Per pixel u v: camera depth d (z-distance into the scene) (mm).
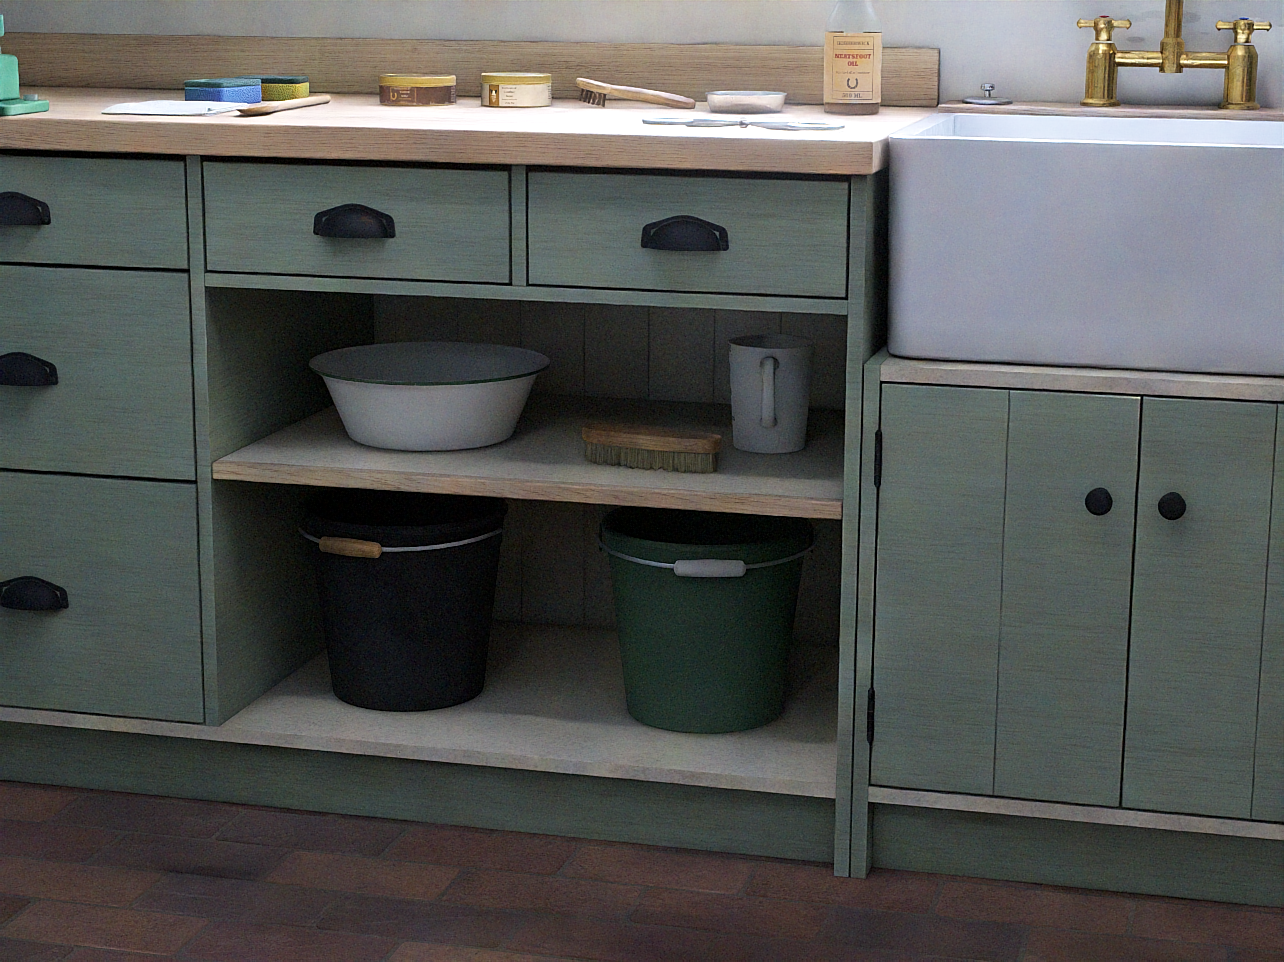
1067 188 2745
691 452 2996
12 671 3181
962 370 2783
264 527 3228
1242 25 3110
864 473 2838
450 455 3102
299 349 3308
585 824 3066
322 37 3511
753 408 3115
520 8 3440
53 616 3149
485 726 3134
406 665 3166
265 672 3261
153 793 3214
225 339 3069
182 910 2833
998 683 2850
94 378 3062
